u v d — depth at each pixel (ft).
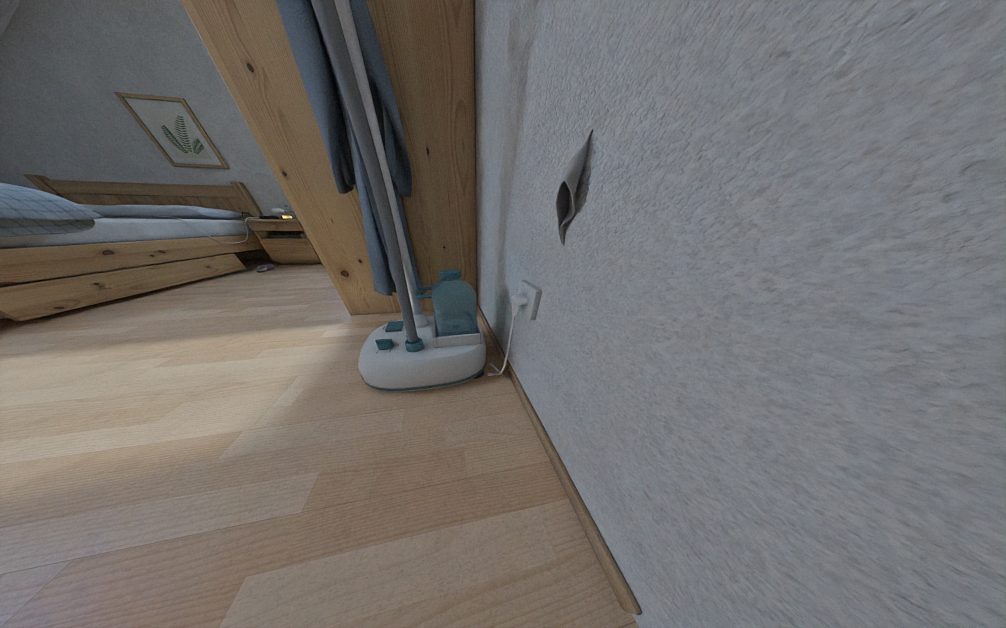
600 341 0.760
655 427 0.588
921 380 0.244
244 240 6.310
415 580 0.855
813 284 0.306
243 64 1.635
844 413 0.295
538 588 0.838
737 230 0.376
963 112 0.209
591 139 0.678
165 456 1.300
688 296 0.466
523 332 1.544
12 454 1.304
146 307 3.559
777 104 0.317
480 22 1.578
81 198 5.979
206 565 0.888
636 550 0.721
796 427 0.340
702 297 0.441
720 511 0.460
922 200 0.231
